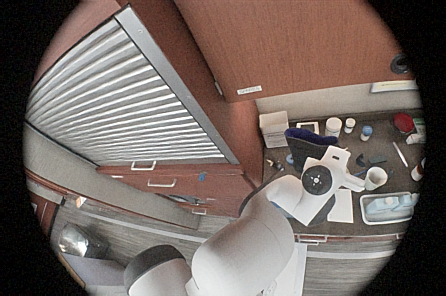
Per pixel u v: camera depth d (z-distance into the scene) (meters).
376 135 0.822
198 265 0.213
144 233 2.072
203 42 0.354
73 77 0.362
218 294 0.189
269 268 0.220
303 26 0.295
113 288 1.359
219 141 0.493
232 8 0.289
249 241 0.230
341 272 1.216
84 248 1.855
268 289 0.665
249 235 0.239
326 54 0.332
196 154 0.621
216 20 0.311
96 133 0.599
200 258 0.216
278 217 0.298
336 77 0.373
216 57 0.381
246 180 0.710
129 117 0.476
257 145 0.888
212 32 0.333
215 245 0.222
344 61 0.337
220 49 0.363
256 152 0.855
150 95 0.386
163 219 1.409
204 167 0.660
